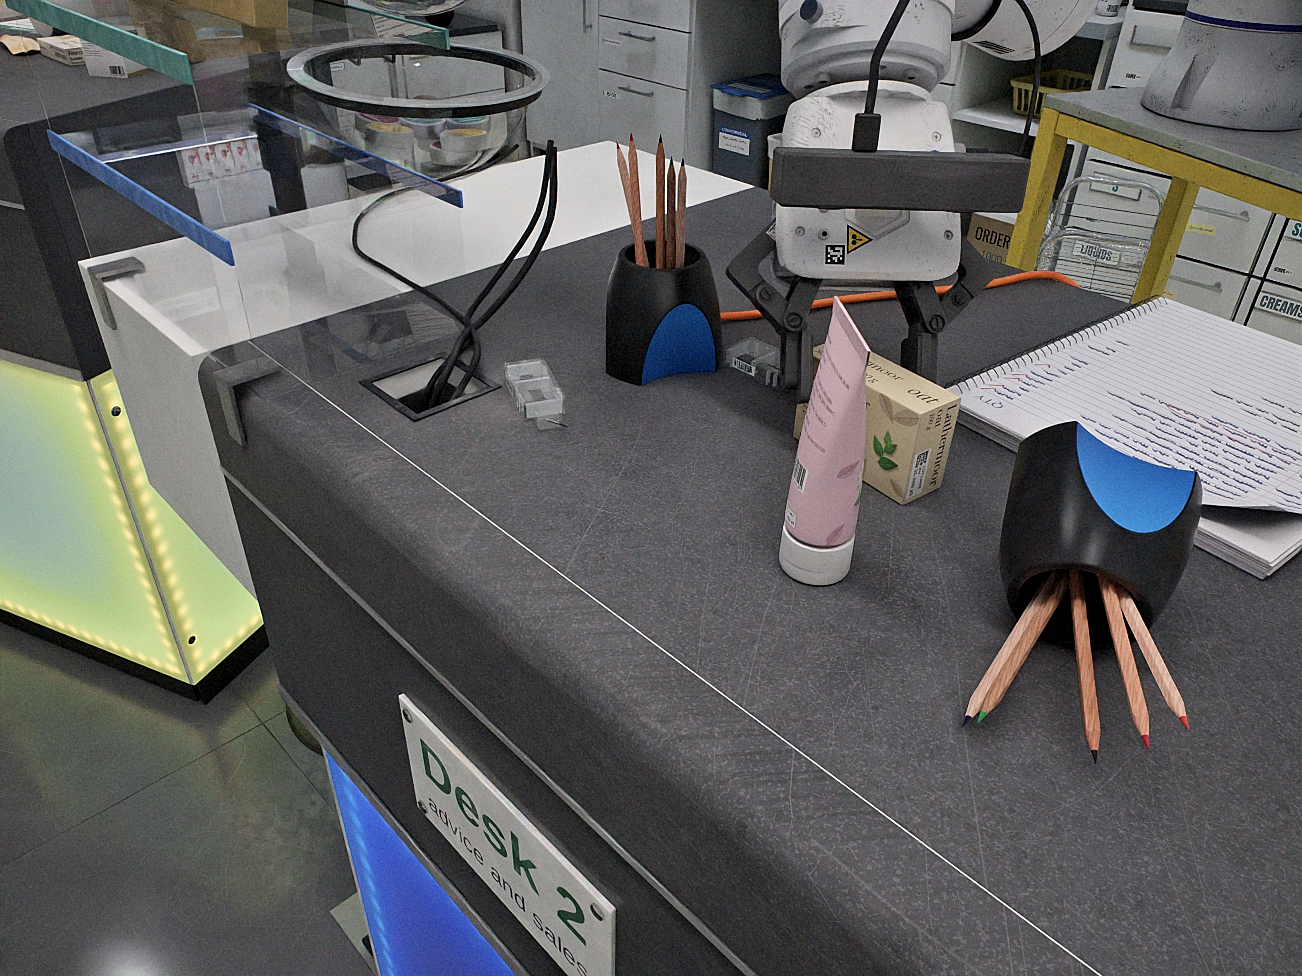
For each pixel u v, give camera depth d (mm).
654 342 629
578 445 580
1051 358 661
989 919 331
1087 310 763
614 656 432
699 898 416
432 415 605
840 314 428
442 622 512
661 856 427
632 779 420
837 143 519
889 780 379
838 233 521
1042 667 432
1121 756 391
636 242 637
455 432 589
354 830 891
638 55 3737
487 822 569
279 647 796
